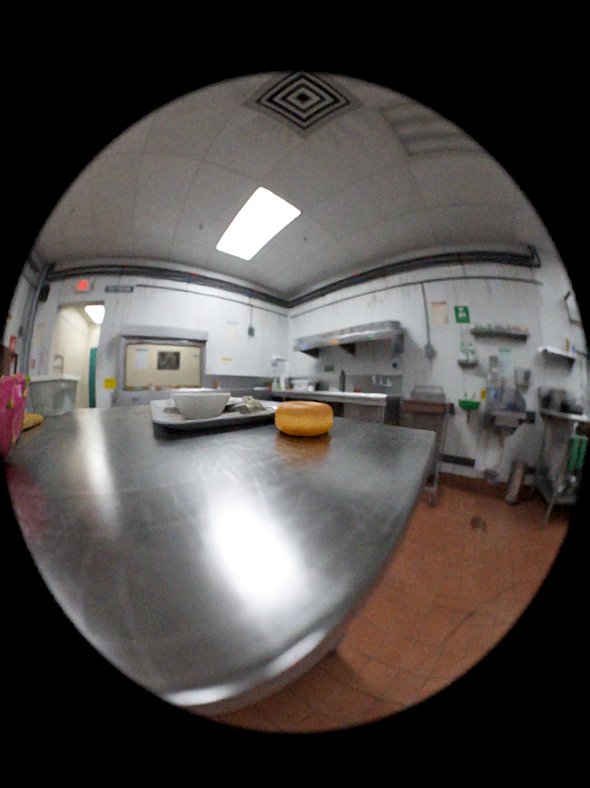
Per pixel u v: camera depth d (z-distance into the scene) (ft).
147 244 4.368
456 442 4.841
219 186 2.993
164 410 1.361
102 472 0.278
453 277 4.211
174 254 5.726
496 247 2.178
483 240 2.500
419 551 2.605
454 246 3.787
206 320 8.021
